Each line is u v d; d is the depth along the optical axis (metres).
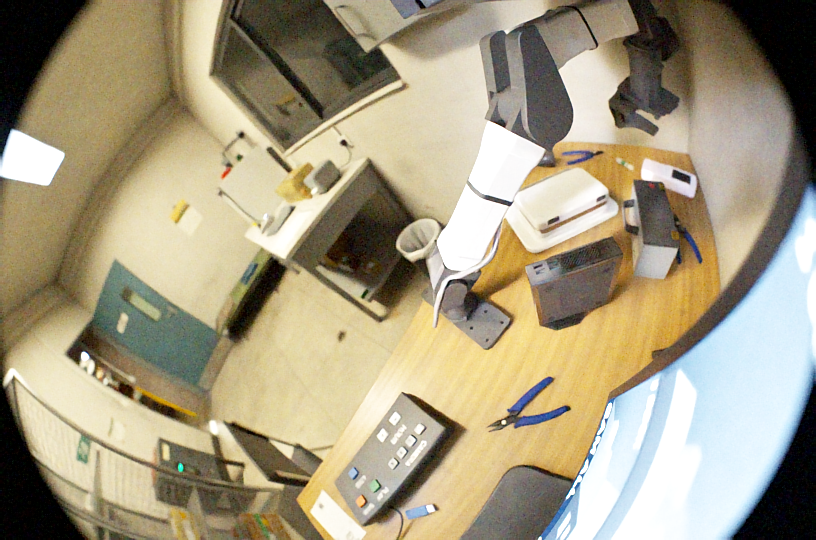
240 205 1.614
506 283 0.447
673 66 0.173
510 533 0.180
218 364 2.575
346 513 0.308
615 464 0.070
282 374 1.819
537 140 0.202
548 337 0.346
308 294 2.294
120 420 0.782
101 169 1.016
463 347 0.421
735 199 0.121
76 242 0.947
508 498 0.220
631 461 0.054
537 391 0.302
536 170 0.571
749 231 0.090
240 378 2.176
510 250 0.483
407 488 0.298
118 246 1.499
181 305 2.268
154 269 1.939
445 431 0.313
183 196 2.080
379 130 1.017
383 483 0.299
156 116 1.469
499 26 0.390
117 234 1.465
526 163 0.237
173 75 1.150
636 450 0.056
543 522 0.170
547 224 0.391
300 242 1.087
